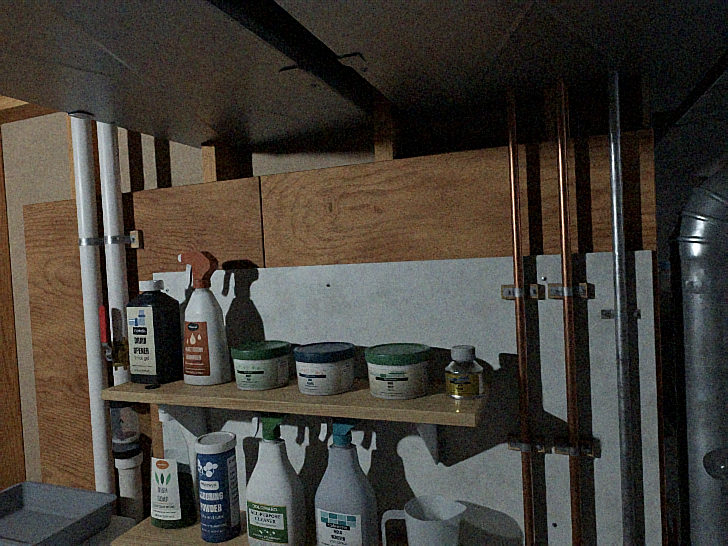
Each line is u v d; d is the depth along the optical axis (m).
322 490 0.903
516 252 0.840
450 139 1.012
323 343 0.954
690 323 0.812
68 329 1.279
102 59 0.644
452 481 0.925
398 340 0.950
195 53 0.641
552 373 0.854
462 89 0.839
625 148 0.810
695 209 0.806
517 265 0.840
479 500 0.909
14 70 0.665
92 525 1.031
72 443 1.293
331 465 0.905
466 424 0.730
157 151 1.279
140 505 1.177
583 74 0.796
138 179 1.305
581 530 0.826
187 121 0.942
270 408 0.848
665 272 1.387
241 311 1.074
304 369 0.868
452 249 0.918
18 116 1.415
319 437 0.928
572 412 0.820
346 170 0.986
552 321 0.850
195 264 0.999
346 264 0.982
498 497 0.896
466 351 0.804
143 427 1.204
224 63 0.678
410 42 0.641
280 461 0.938
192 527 1.033
